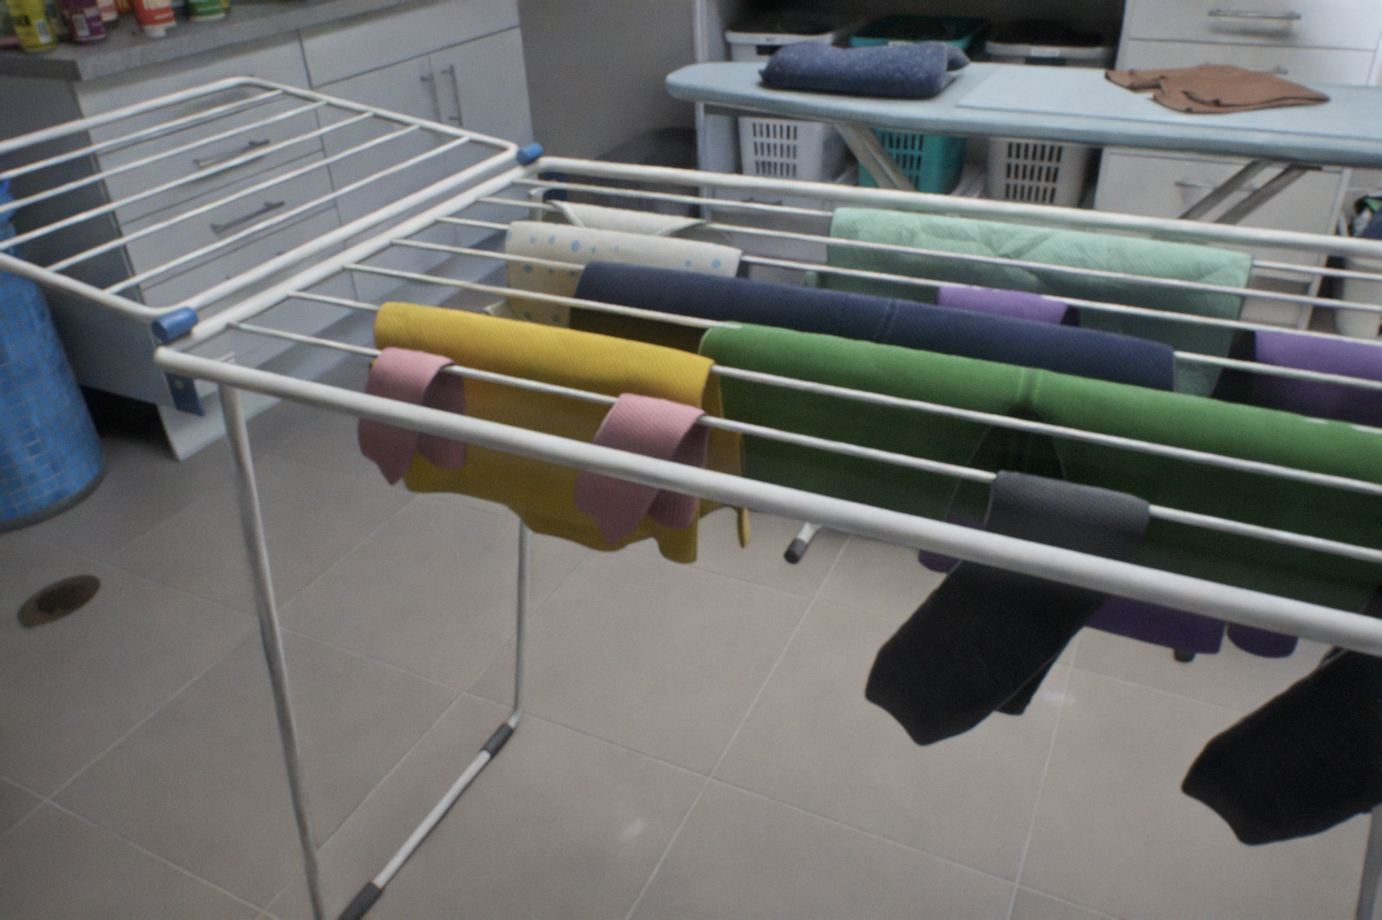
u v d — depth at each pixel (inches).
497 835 58.34
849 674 68.16
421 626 74.12
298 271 100.72
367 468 93.04
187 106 86.08
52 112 79.52
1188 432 25.43
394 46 106.32
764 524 83.08
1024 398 27.08
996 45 109.92
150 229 36.05
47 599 77.95
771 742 63.42
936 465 23.68
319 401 27.75
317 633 73.91
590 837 57.98
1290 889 53.17
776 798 59.76
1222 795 23.84
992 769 60.87
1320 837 55.76
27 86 79.34
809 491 31.27
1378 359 27.73
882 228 37.75
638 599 75.70
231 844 58.48
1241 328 29.35
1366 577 24.63
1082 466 26.83
